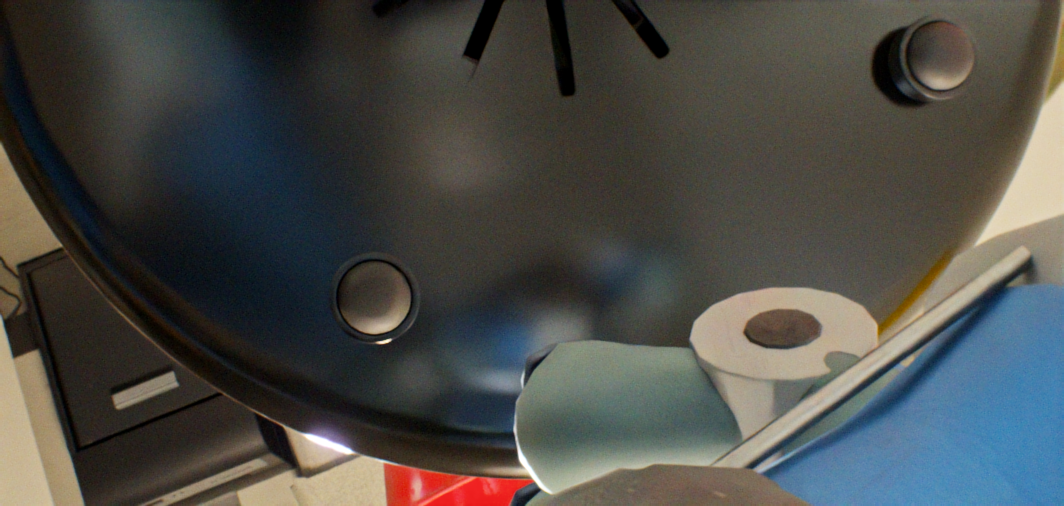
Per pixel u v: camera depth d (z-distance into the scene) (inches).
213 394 115.05
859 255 11.35
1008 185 11.67
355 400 10.83
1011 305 4.07
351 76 10.88
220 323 10.72
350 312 10.38
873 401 4.10
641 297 11.12
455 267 10.95
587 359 6.73
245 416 104.16
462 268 10.95
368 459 100.52
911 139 11.43
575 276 11.06
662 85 11.18
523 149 11.03
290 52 10.83
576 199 11.08
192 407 104.65
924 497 3.51
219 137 10.75
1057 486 3.58
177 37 10.72
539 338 11.02
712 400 6.48
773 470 3.79
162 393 105.18
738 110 11.25
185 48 10.73
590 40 11.12
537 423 6.70
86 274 10.79
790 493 3.41
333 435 10.91
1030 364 3.80
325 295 10.82
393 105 10.92
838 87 11.36
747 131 11.26
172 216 10.69
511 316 10.99
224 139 10.75
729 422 6.47
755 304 6.95
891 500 3.50
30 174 10.65
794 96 11.31
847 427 3.91
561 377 6.71
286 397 10.80
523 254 11.02
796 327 6.64
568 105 11.08
